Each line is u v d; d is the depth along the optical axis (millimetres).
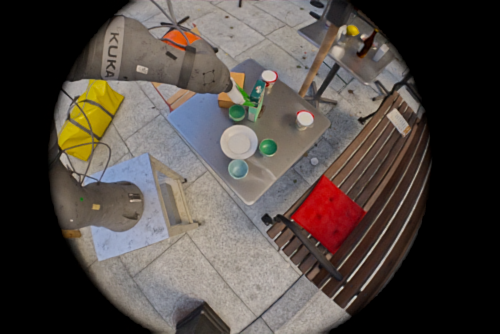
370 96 1779
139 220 720
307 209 923
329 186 966
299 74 1841
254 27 2094
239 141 770
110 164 1482
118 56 266
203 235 1316
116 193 612
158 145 1548
